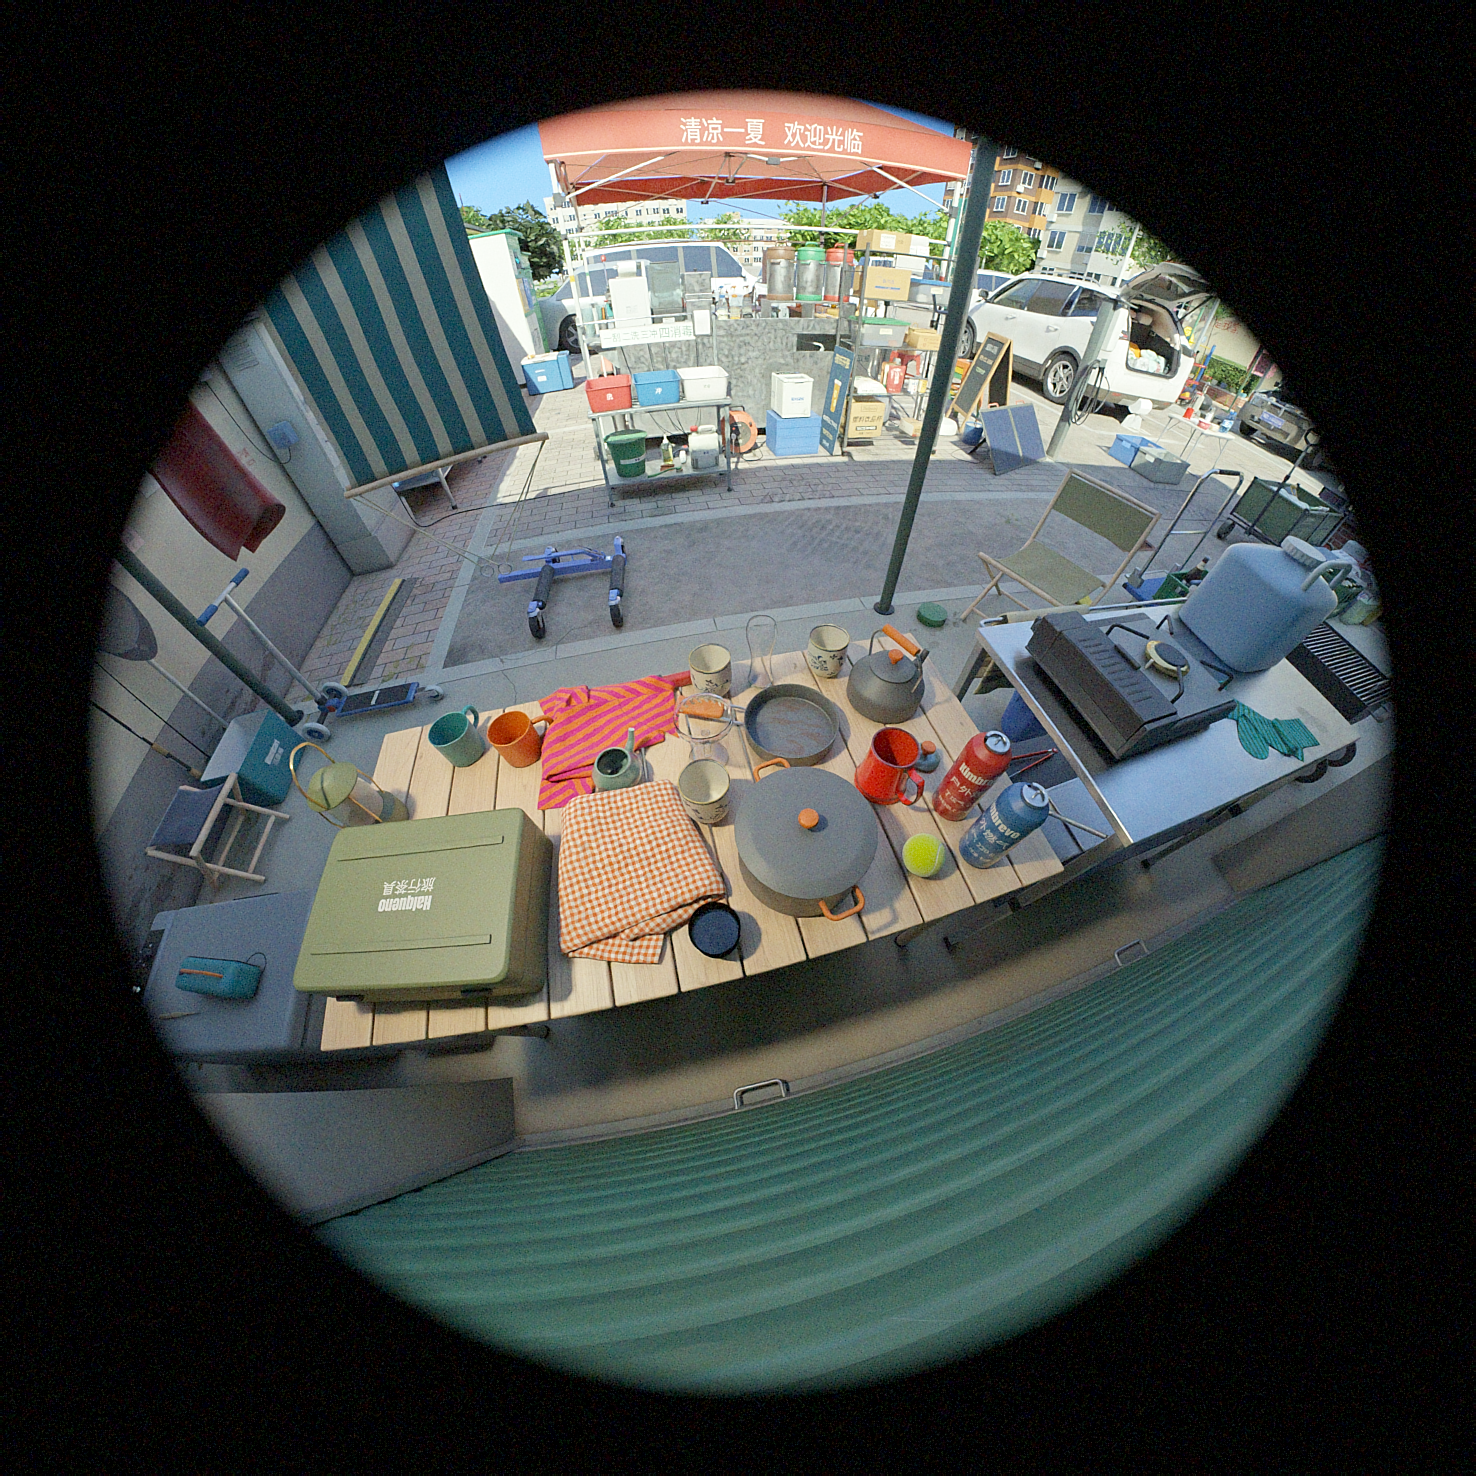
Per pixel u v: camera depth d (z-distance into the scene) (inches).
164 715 48.55
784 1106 33.57
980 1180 11.47
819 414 139.87
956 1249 7.97
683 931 24.20
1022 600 87.86
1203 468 163.07
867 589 88.81
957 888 25.36
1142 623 30.61
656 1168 22.40
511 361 203.13
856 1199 12.51
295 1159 16.10
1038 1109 14.95
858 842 22.40
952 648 78.24
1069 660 27.69
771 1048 42.54
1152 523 58.99
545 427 163.12
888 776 26.47
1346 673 38.67
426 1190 22.36
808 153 79.53
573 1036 42.97
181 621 48.31
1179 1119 9.69
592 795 26.31
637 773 28.54
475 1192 21.07
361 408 38.81
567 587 90.48
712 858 26.79
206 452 36.76
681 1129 34.16
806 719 32.96
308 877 52.29
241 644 64.04
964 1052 32.96
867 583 90.11
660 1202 16.42
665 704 33.90
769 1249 10.74
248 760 53.71
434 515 117.04
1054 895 51.13
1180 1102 10.21
